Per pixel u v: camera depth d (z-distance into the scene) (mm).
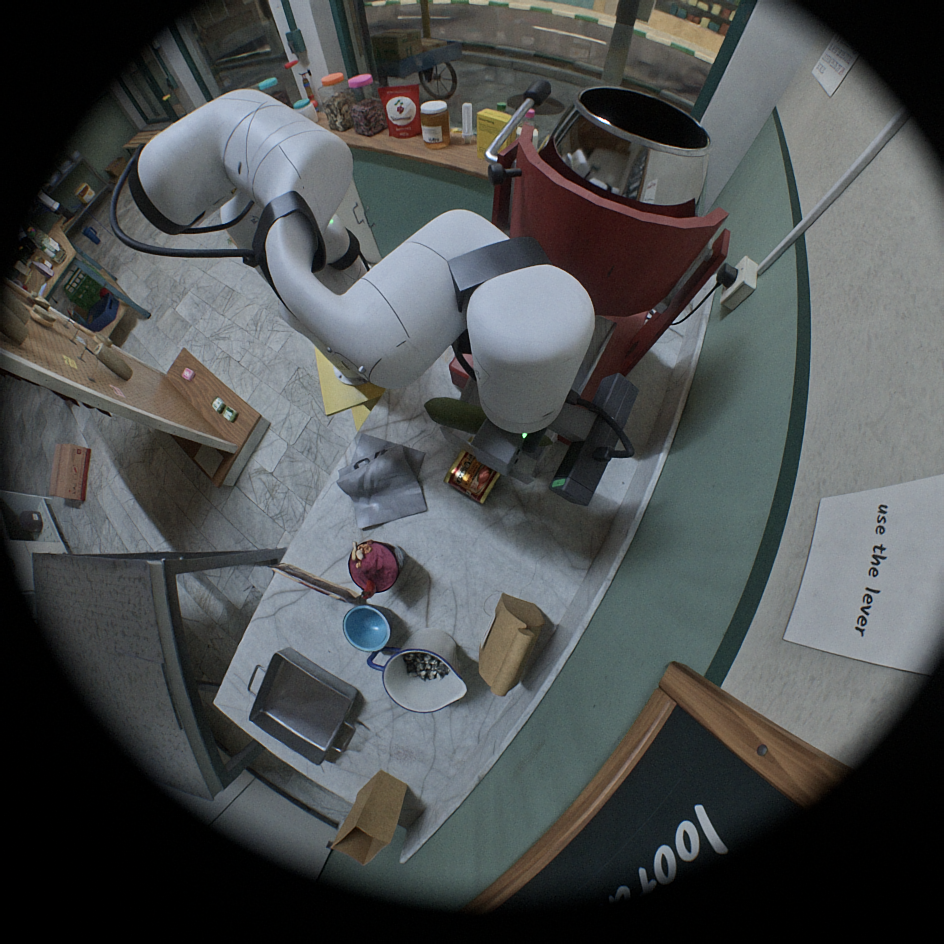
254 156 164
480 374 212
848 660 103
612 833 132
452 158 890
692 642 251
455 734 477
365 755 446
